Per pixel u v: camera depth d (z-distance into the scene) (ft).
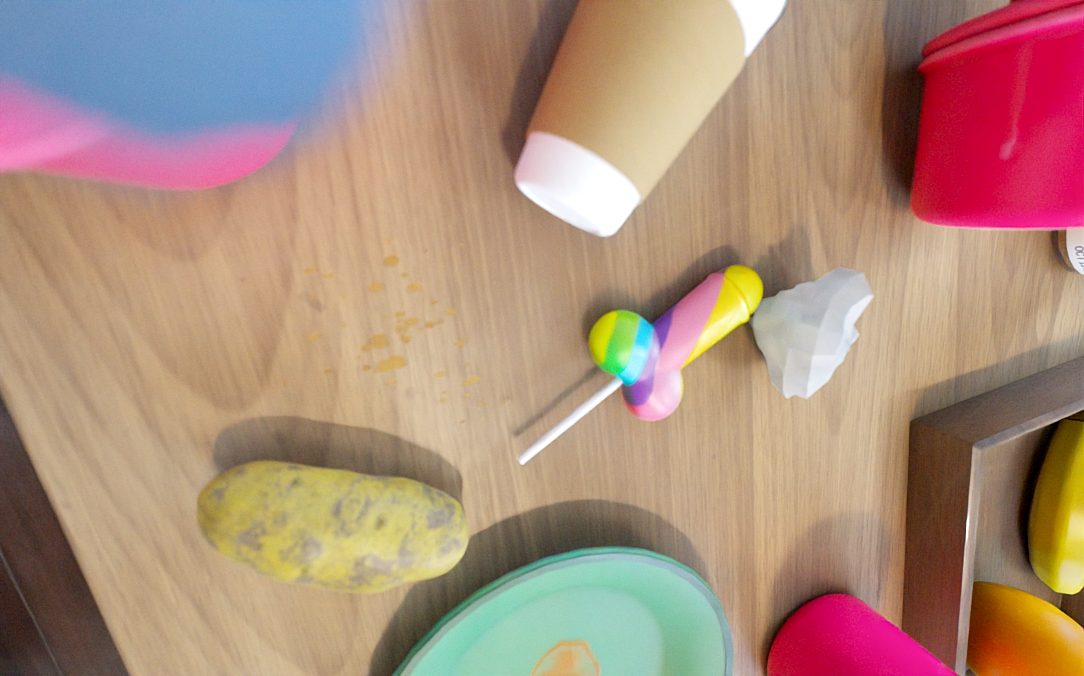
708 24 0.384
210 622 0.558
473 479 0.623
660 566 0.658
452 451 0.606
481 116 0.532
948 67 0.590
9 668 2.701
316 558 0.463
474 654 0.662
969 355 0.877
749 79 0.622
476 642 0.657
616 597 0.719
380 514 0.495
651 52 0.386
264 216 0.488
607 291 0.625
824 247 0.720
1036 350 0.936
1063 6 0.475
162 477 0.510
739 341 0.708
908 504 0.907
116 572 0.516
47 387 0.463
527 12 0.523
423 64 0.503
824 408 0.791
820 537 0.857
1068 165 0.506
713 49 0.397
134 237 0.459
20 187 0.426
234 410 0.518
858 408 0.816
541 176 0.432
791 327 0.604
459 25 0.506
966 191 0.590
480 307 0.577
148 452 0.501
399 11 0.486
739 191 0.654
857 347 0.785
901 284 0.785
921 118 0.661
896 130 0.714
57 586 2.687
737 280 0.610
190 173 0.372
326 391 0.543
